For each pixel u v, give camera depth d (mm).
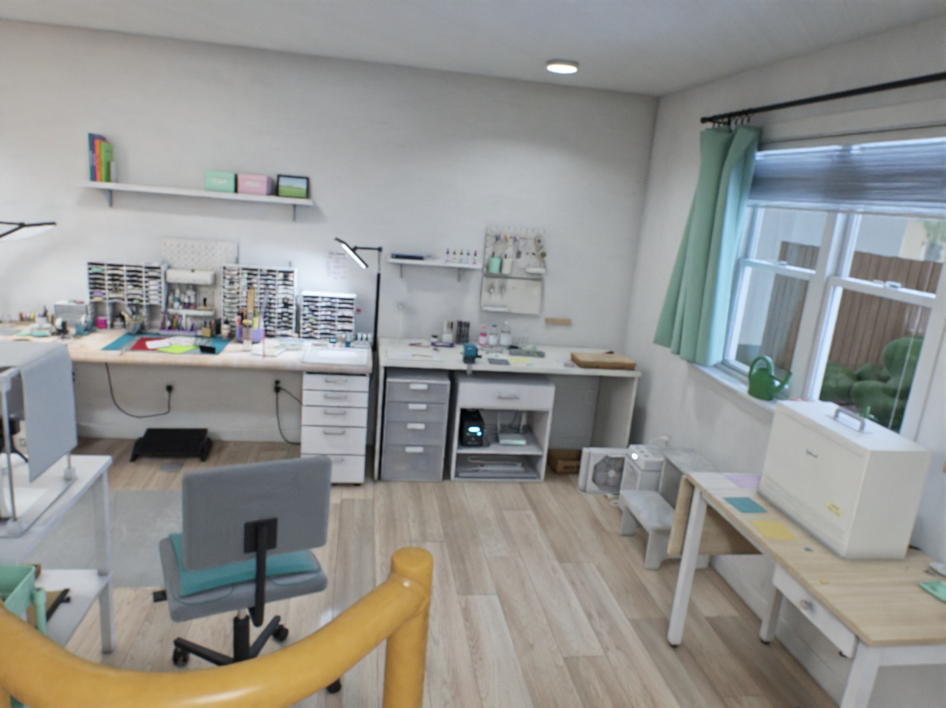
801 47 2736
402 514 3615
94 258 3988
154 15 3216
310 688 978
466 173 4196
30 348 1884
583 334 4588
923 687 2116
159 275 3921
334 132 4017
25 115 3745
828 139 2699
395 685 1246
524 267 4381
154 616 2618
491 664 2522
